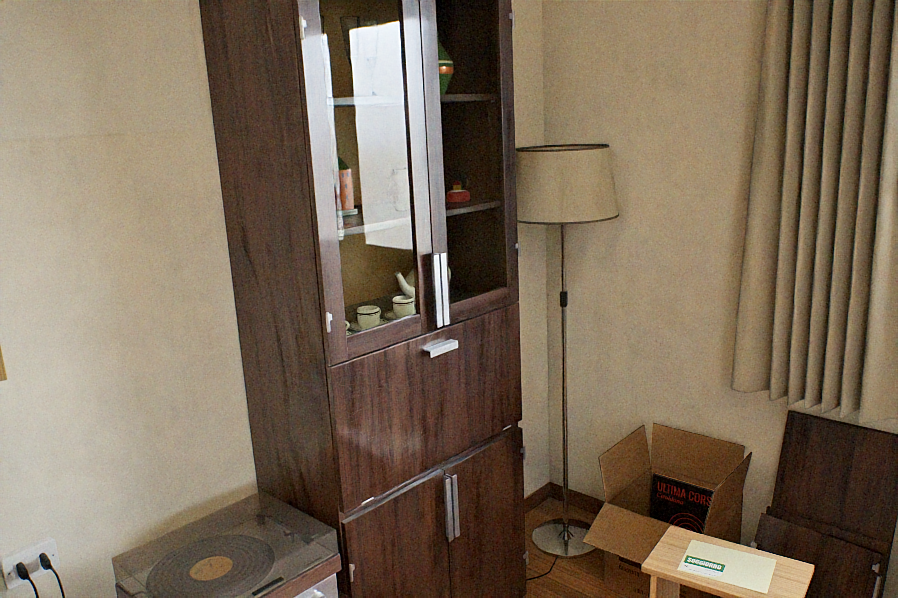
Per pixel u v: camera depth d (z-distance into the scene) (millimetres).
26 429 1708
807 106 2120
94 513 1851
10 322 1654
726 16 2414
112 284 1810
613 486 2681
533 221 2566
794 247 2295
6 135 1599
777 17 2143
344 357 1832
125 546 1923
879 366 2154
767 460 2638
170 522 2009
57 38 1647
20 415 1695
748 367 2435
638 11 2616
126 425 1883
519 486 2461
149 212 1854
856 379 2242
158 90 1829
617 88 2734
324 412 1859
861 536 2310
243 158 1869
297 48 1635
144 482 1938
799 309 2276
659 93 2627
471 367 2197
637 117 2704
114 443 1866
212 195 1973
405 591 2114
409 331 1987
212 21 1837
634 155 2744
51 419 1746
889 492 2289
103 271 1790
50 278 1703
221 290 2030
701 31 2480
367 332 1878
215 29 1835
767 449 2629
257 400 2077
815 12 2058
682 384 2807
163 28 1817
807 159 2159
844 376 2202
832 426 2417
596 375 3071
